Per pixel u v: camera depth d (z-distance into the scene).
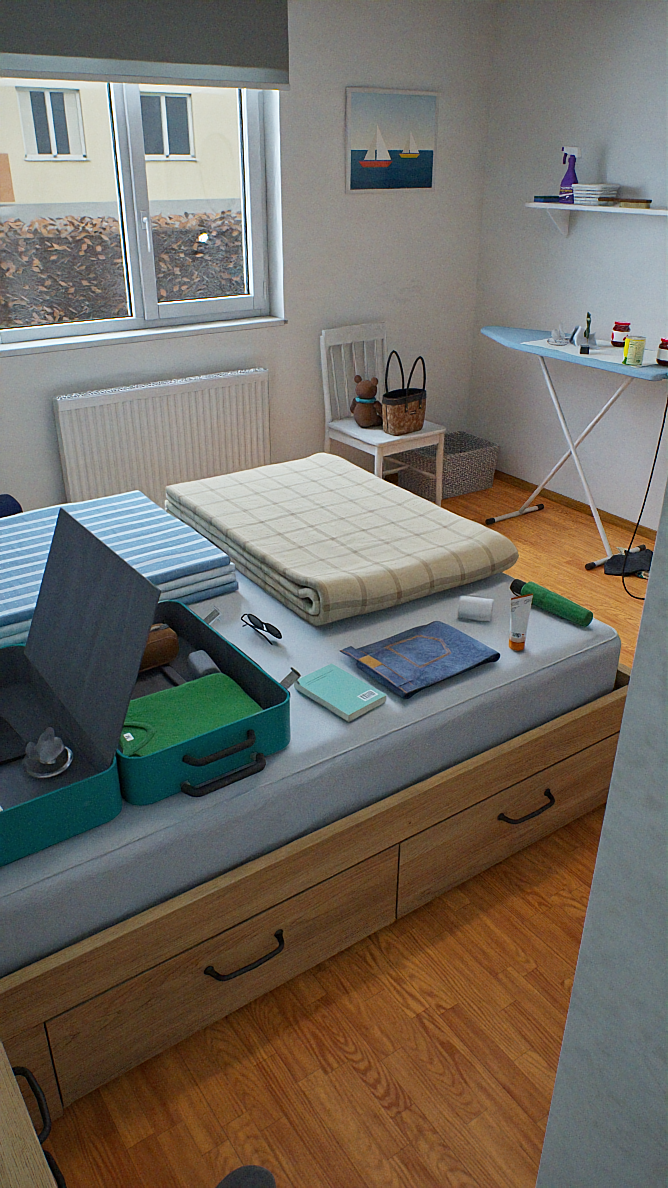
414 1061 1.736
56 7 3.036
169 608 2.100
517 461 4.691
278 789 1.702
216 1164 1.558
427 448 4.766
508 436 4.699
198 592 2.333
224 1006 1.773
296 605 2.267
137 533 2.492
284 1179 1.536
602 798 2.360
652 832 0.261
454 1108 1.651
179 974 1.659
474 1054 1.750
